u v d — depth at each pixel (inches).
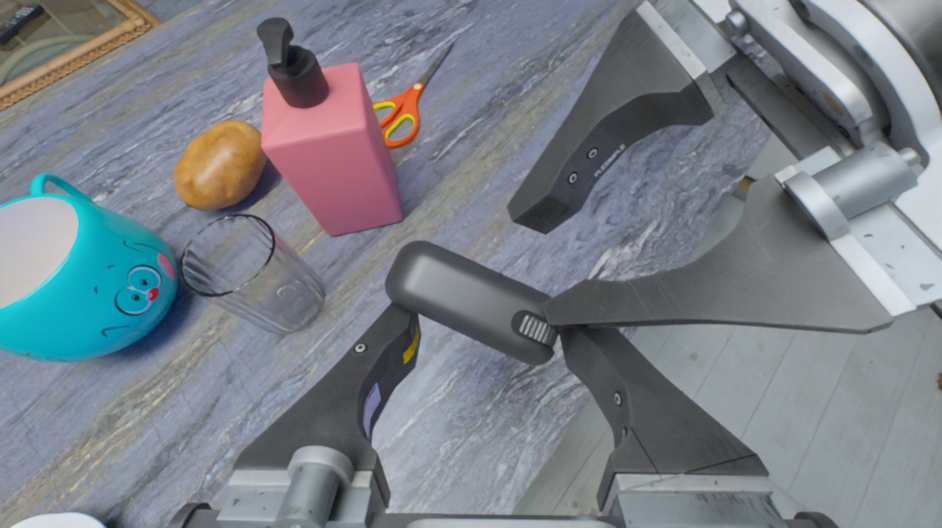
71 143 18.21
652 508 3.85
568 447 37.21
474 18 20.95
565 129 5.76
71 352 10.93
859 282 3.21
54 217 11.94
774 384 38.74
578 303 5.10
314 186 12.17
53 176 12.96
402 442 11.38
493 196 15.34
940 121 3.15
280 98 11.07
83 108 19.35
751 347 40.55
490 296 5.80
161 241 12.92
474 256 14.13
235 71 20.02
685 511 3.82
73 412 12.35
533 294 5.90
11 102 41.88
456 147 16.67
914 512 33.33
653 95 4.91
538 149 16.34
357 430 4.58
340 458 3.94
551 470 36.40
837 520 33.39
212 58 20.65
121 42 45.75
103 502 11.11
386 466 11.11
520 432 11.32
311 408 4.85
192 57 20.80
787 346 40.38
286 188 16.16
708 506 3.85
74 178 17.14
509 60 19.15
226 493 11.03
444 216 15.03
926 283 3.01
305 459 3.81
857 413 37.11
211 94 19.27
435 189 15.67
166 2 78.77
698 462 4.11
